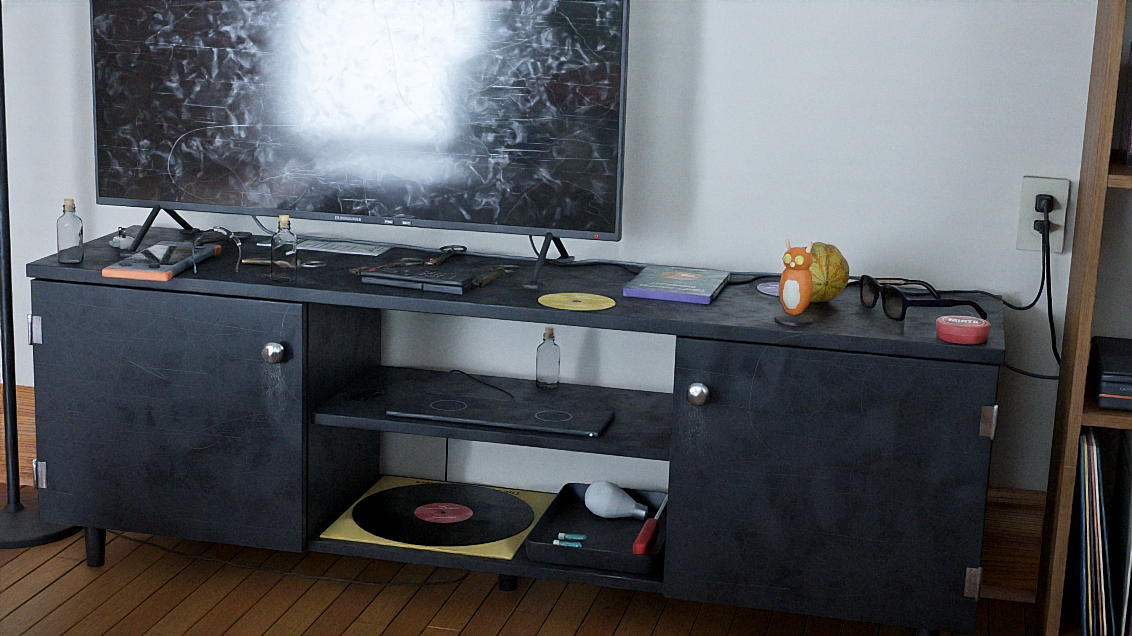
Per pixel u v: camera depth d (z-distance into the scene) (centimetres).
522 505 293.2
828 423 250.1
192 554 295.7
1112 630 252.5
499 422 267.1
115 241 287.9
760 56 282.8
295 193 284.4
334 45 277.4
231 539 276.3
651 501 294.0
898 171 281.7
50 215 318.1
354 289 264.5
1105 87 240.2
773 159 285.9
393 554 272.7
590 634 270.4
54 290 274.0
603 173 271.7
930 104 278.3
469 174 276.8
